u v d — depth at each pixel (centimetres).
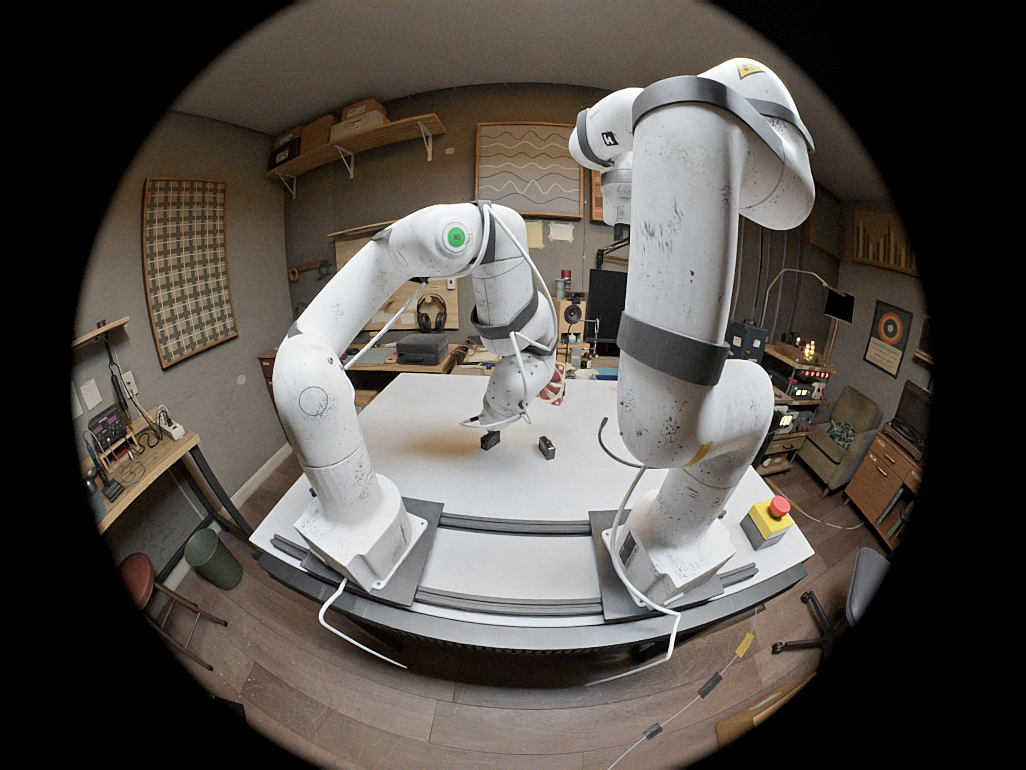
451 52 65.1
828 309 108.8
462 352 142.2
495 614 24.2
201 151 47.0
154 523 42.3
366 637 64.6
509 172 116.6
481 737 32.8
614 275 117.2
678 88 6.3
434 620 23.5
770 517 25.3
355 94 84.4
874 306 67.1
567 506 41.3
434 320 157.5
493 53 68.0
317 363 19.6
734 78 6.2
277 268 141.1
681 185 8.9
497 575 30.0
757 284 122.0
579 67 74.6
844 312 92.9
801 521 85.4
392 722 33.7
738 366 16.1
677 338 11.6
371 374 180.1
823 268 105.6
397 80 81.7
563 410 70.9
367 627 48.1
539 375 39.9
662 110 7.8
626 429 16.9
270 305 141.0
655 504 25.7
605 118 18.5
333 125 94.4
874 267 58.3
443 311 154.9
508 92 98.2
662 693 39.0
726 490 18.0
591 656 61.3
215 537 66.9
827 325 123.3
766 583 19.4
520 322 33.2
